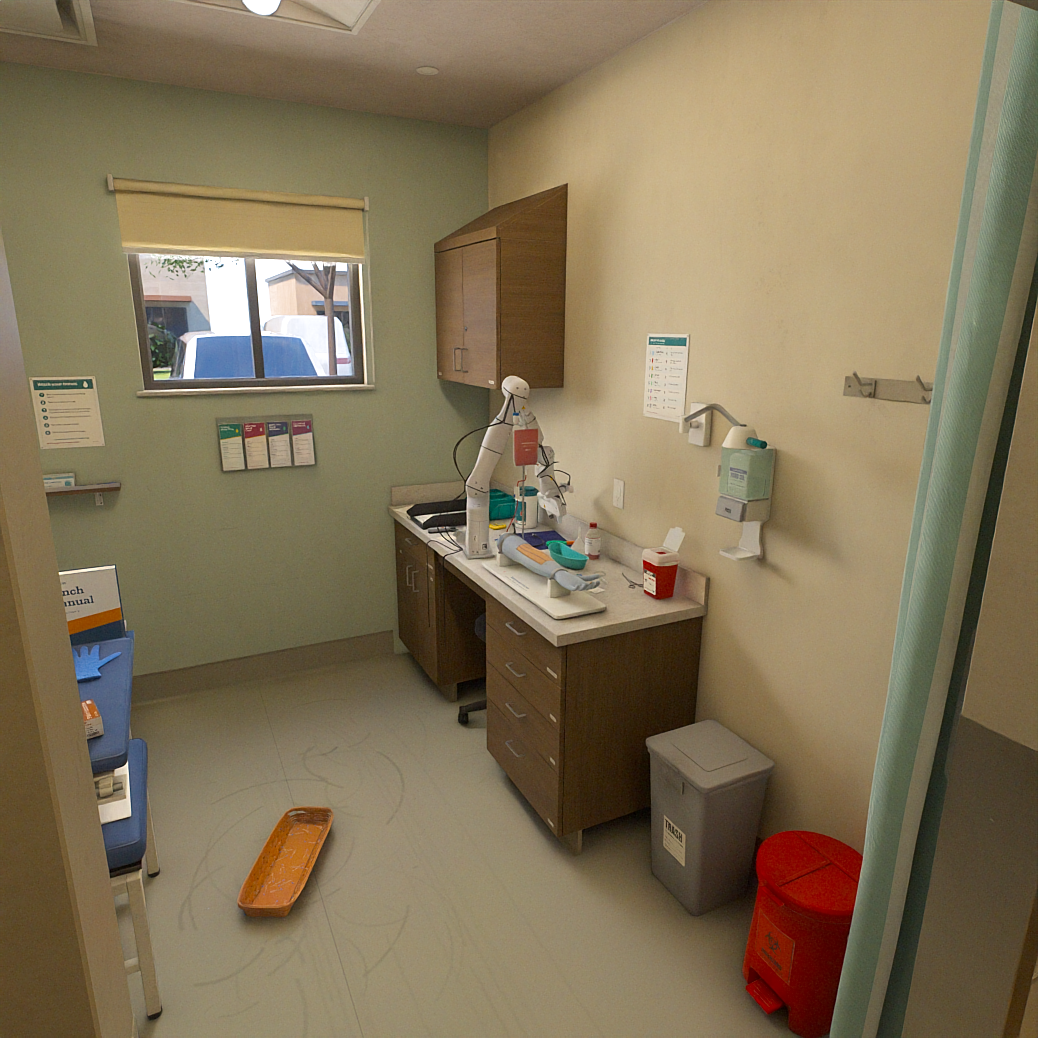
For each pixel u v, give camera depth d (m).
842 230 1.858
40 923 0.422
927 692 1.201
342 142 3.321
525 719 2.590
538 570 2.550
